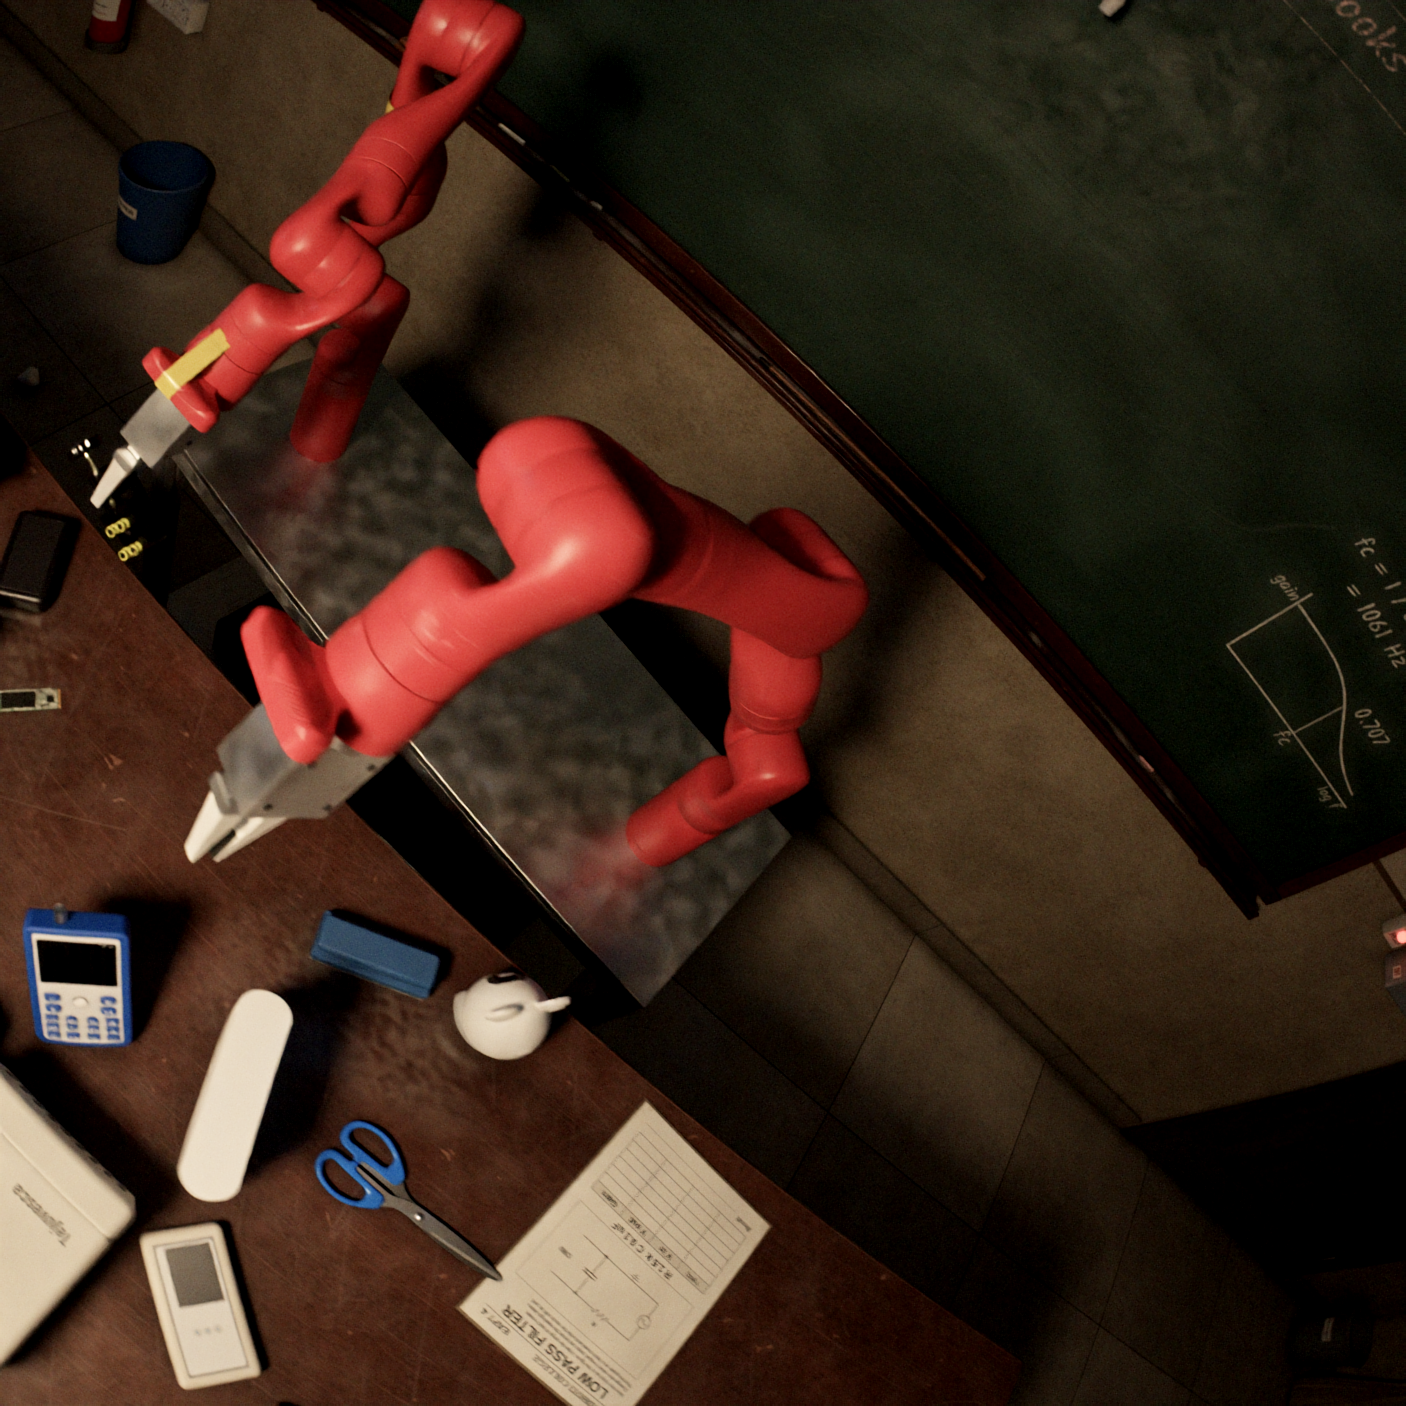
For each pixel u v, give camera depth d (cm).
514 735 130.4
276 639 46.9
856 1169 204.8
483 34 76.8
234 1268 66.6
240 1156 60.6
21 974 68.2
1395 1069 186.6
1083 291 134.9
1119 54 109.7
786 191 149.3
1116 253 128.5
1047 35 113.1
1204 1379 226.4
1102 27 108.4
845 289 155.3
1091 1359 210.3
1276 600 146.2
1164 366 134.9
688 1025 201.2
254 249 222.1
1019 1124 236.3
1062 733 189.0
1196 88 107.0
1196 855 175.6
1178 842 188.6
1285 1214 242.6
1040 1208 226.4
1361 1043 190.2
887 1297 97.0
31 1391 51.5
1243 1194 245.7
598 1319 80.3
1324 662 147.0
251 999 66.7
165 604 162.1
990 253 139.0
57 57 213.6
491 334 202.5
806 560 70.8
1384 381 116.2
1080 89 115.9
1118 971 219.3
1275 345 123.1
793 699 89.3
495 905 164.8
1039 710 188.8
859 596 71.4
